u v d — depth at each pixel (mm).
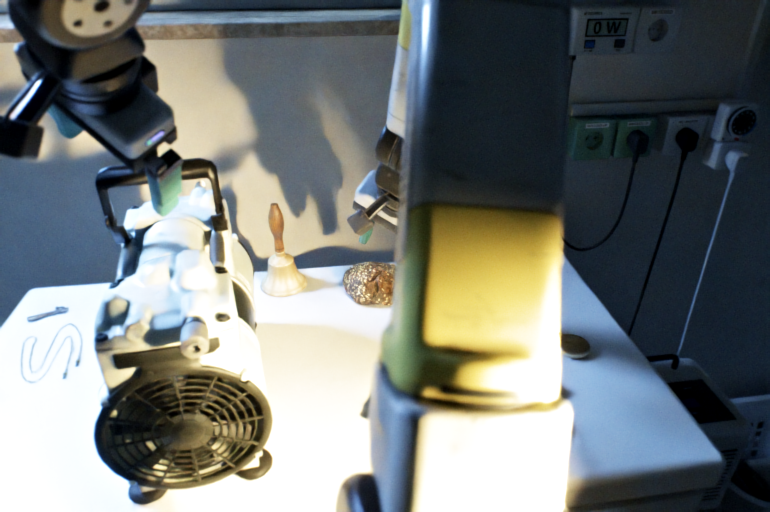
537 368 262
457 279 264
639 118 1147
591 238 1330
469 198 268
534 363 261
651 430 721
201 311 537
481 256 266
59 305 953
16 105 344
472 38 273
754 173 1307
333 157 1137
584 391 781
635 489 677
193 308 538
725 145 1152
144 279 587
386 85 1082
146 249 637
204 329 516
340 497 317
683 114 1178
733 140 1162
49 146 1045
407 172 287
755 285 1483
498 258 267
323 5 1088
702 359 1593
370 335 886
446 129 269
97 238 1148
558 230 275
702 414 1178
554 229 272
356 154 1141
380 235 1241
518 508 264
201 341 503
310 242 1224
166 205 523
